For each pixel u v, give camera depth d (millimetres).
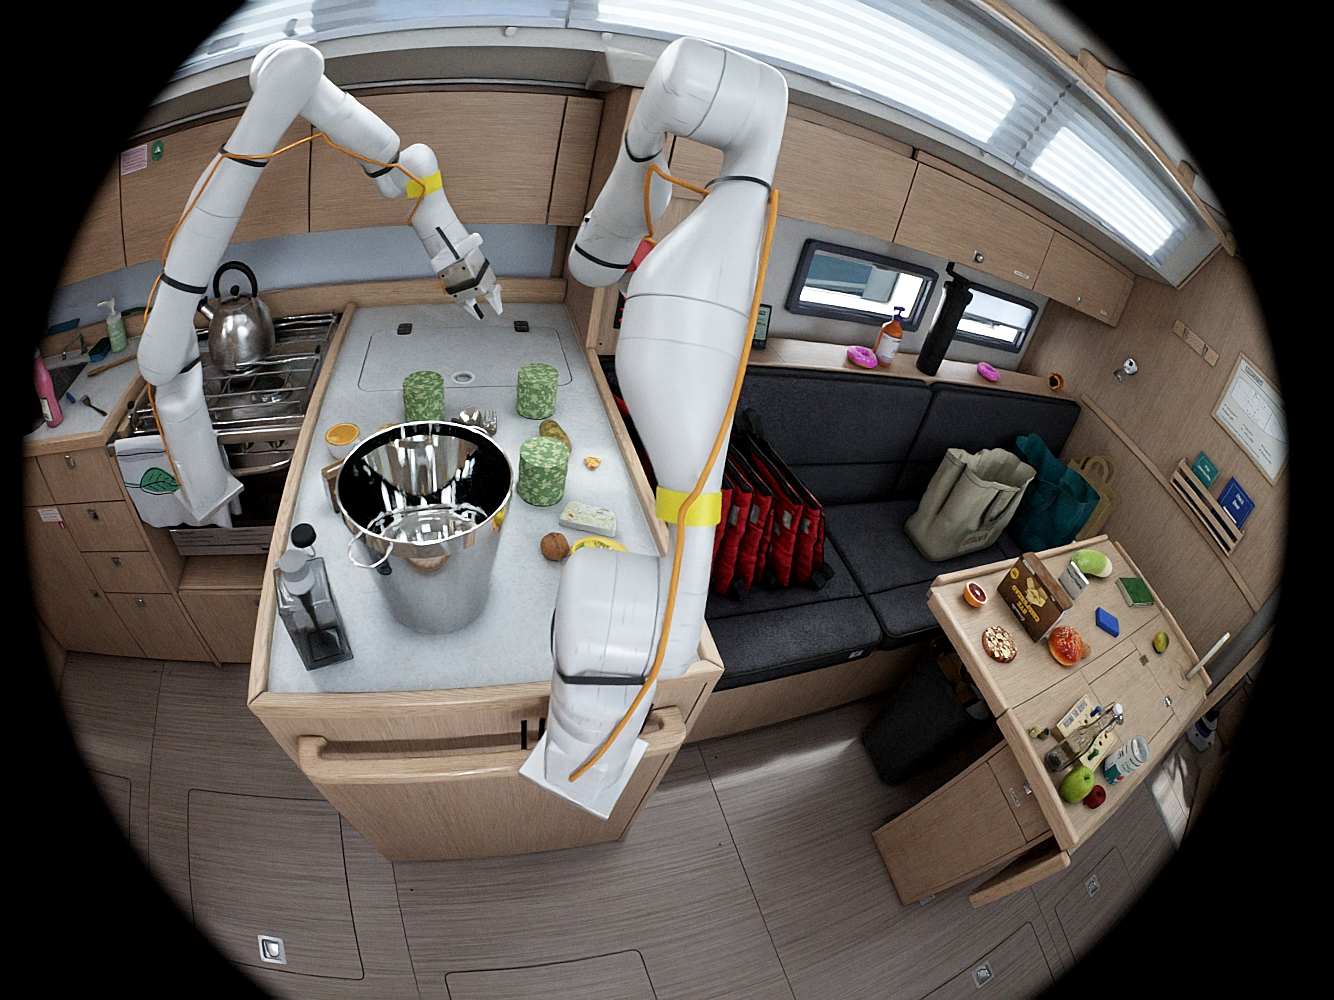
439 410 1017
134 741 1040
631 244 613
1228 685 1221
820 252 1734
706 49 338
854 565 1637
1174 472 1557
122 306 1077
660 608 391
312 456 903
